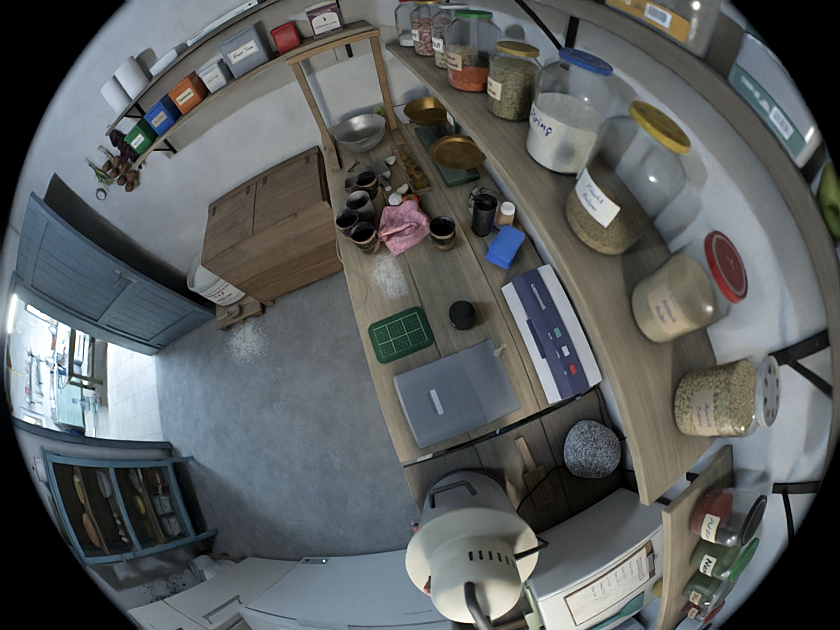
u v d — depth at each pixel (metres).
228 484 1.409
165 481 1.110
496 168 0.425
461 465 0.671
